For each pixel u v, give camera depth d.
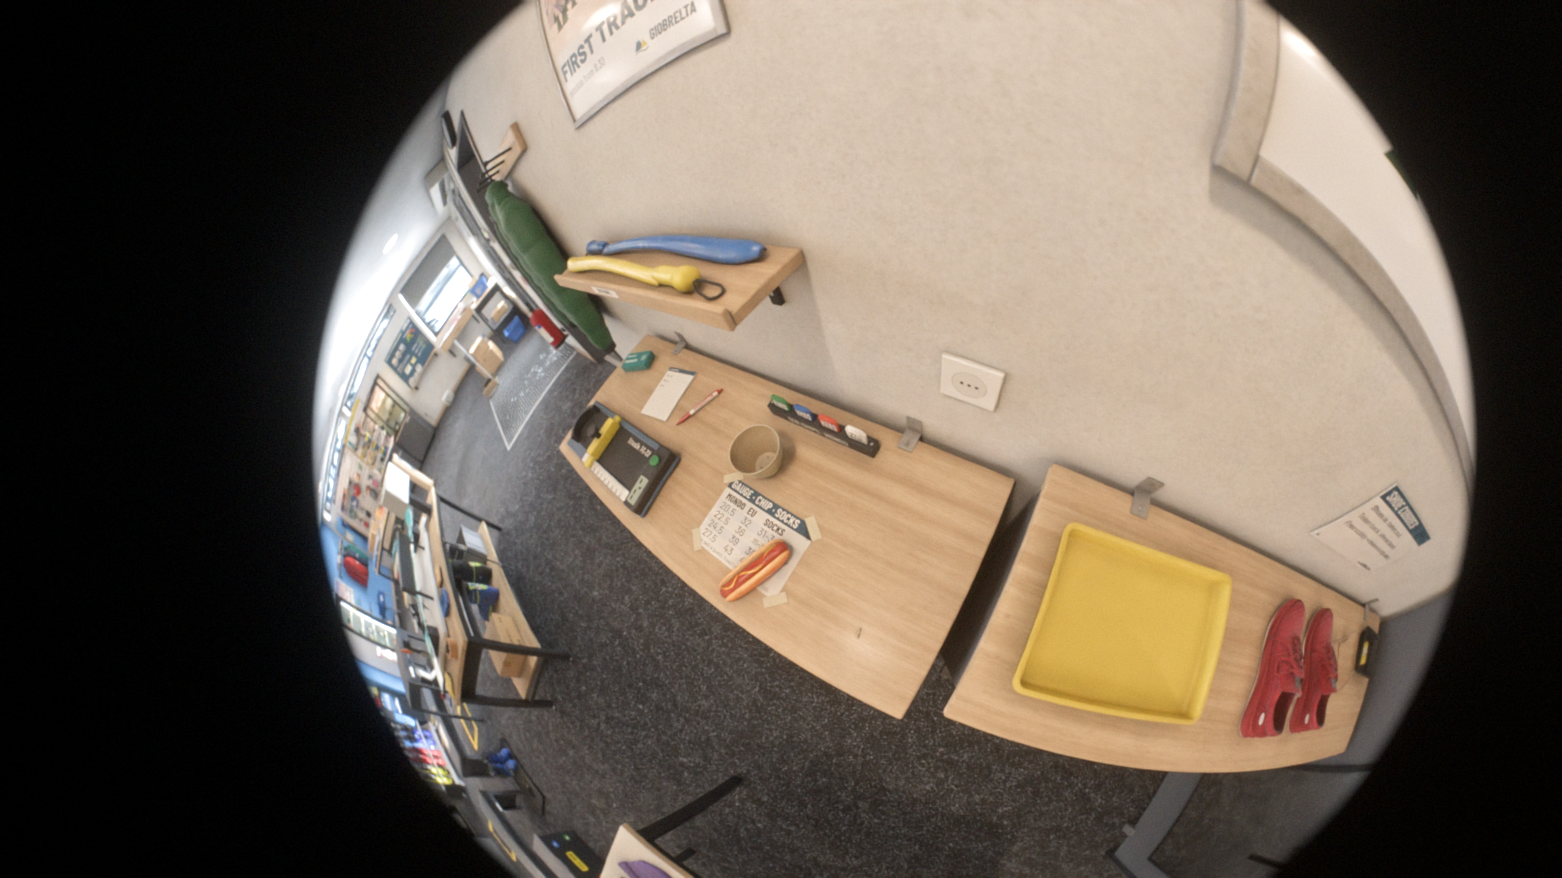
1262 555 0.377
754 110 0.231
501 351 2.884
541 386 2.254
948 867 0.709
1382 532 0.149
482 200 0.724
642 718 1.075
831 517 0.601
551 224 0.591
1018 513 0.717
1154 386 0.313
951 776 0.965
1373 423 0.125
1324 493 0.230
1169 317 0.243
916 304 0.396
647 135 0.278
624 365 0.817
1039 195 0.221
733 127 0.254
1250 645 0.312
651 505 0.634
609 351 0.990
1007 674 0.372
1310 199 0.071
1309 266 0.114
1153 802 0.666
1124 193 0.182
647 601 1.370
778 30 0.144
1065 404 0.414
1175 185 0.152
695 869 0.614
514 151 0.290
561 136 0.279
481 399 2.452
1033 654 0.377
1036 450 0.531
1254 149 0.080
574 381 2.195
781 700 1.159
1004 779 0.932
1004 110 0.171
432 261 1.515
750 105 0.226
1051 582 0.391
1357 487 0.177
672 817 0.525
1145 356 0.292
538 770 0.719
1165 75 0.087
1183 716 0.280
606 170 0.354
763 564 0.538
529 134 0.263
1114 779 0.834
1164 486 0.432
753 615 0.525
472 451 2.044
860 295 0.425
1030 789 0.889
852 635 0.504
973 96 0.170
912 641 0.494
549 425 2.001
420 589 0.550
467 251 2.163
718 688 1.179
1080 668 0.358
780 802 0.915
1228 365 0.236
